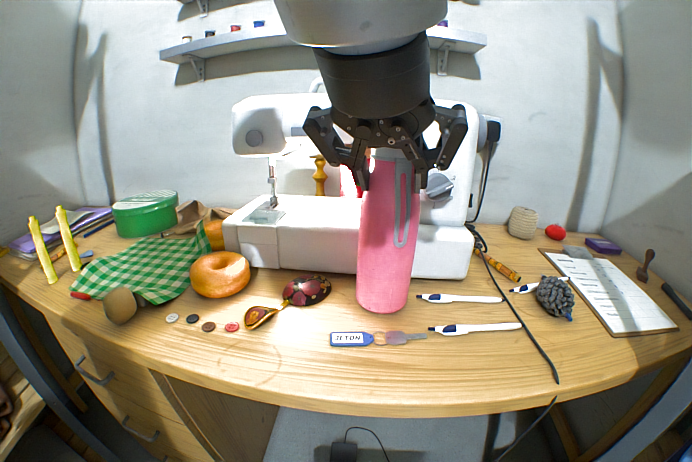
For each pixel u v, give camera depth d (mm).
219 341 275
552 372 221
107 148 708
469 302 356
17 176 454
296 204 491
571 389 197
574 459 459
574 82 493
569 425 587
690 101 215
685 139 265
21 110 407
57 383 572
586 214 631
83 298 294
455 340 287
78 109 652
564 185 611
